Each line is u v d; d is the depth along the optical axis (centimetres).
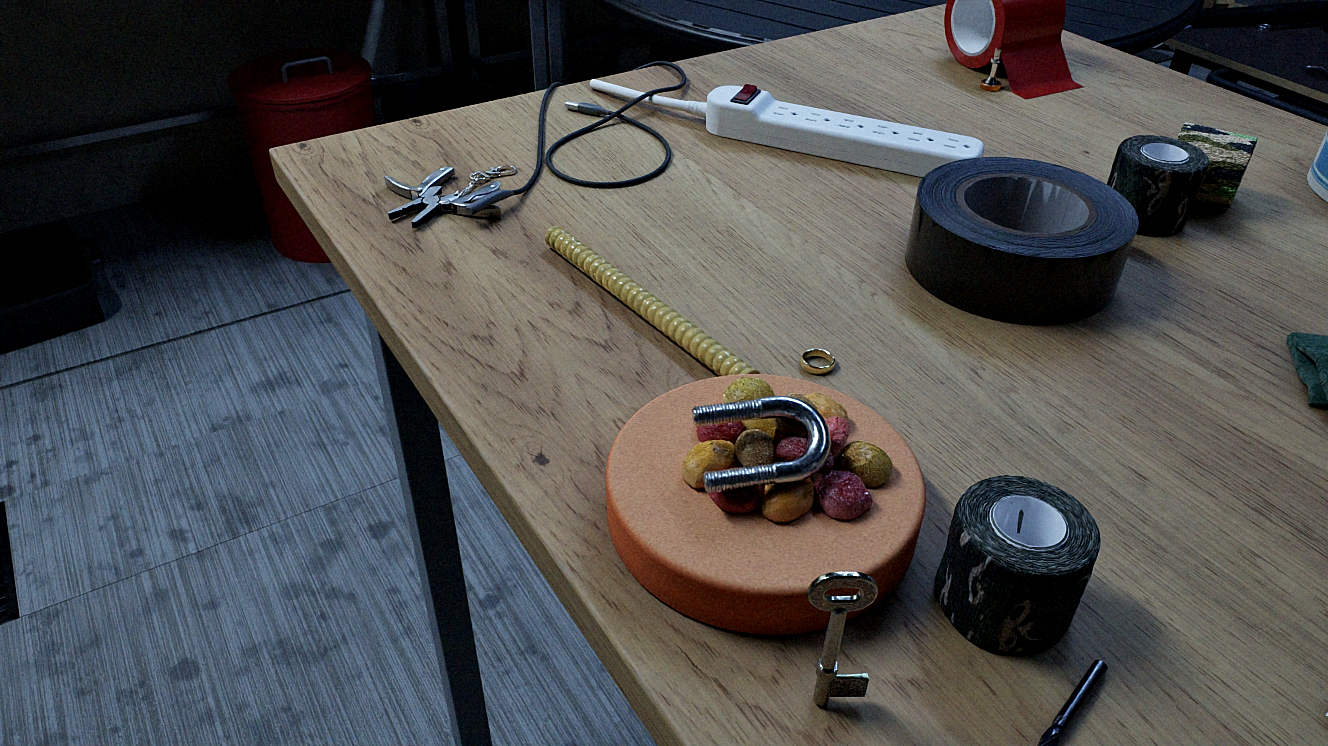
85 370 203.7
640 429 48.5
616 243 68.5
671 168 77.7
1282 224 71.5
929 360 58.2
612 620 43.0
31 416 192.0
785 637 42.4
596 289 63.9
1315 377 55.8
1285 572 45.5
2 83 230.5
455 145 80.7
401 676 146.2
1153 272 66.1
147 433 188.4
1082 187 65.3
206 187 267.8
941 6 110.1
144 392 198.2
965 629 42.1
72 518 170.8
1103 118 86.1
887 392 55.7
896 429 53.2
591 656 149.3
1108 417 54.2
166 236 246.9
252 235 247.7
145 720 140.1
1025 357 58.5
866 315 61.8
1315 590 44.7
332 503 174.2
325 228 69.9
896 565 42.8
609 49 310.4
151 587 159.0
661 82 91.8
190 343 211.4
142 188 259.5
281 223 233.0
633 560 44.0
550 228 67.1
